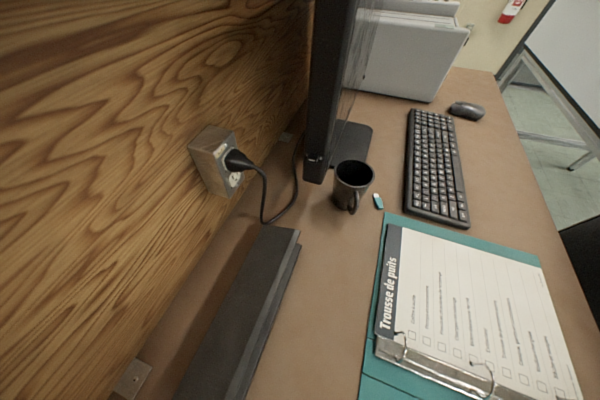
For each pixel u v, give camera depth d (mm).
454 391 303
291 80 599
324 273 404
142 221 265
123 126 211
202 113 309
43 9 142
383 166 576
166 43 228
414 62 684
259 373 316
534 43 1140
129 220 248
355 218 477
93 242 217
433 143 603
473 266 404
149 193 263
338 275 402
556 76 953
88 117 182
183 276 383
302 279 397
